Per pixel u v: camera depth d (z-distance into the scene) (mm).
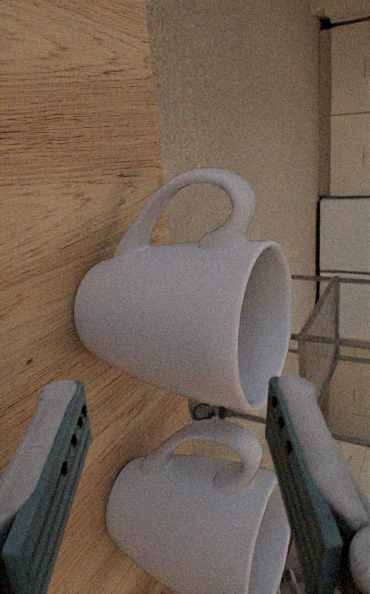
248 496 249
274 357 255
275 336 259
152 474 281
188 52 1802
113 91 262
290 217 3213
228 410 2017
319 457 111
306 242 3662
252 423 2864
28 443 118
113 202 270
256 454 245
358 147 3589
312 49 3349
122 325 218
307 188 3550
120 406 294
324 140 3747
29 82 210
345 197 3794
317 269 4083
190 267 207
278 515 301
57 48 223
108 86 258
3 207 203
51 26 218
